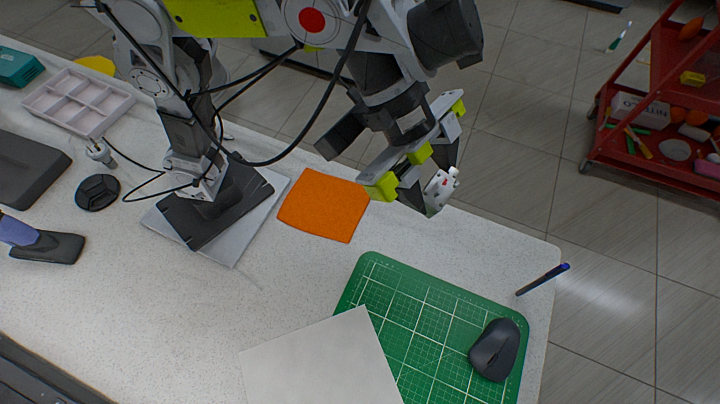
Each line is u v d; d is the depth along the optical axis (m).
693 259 1.471
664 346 1.299
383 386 0.510
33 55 0.799
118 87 0.802
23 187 0.632
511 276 0.598
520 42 2.158
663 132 1.588
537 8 2.338
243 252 0.610
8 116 0.753
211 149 0.516
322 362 0.524
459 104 0.394
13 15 2.195
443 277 0.595
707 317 1.354
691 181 1.460
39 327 0.543
